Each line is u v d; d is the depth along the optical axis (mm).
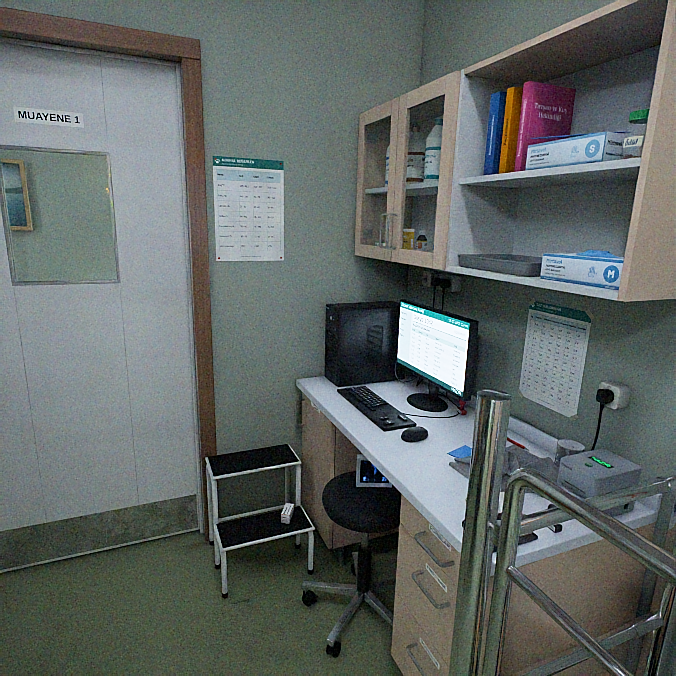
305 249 2143
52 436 1986
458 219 1566
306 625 1820
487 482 841
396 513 1629
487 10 1741
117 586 1988
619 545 610
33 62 1675
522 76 1453
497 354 1824
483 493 848
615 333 1364
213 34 1803
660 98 928
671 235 1034
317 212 2125
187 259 2010
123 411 2074
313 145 2048
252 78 1892
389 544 2290
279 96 1948
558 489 705
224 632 1780
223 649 1710
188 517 2310
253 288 2093
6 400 1889
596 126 1351
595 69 1341
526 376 1692
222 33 1814
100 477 2102
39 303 1855
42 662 1643
